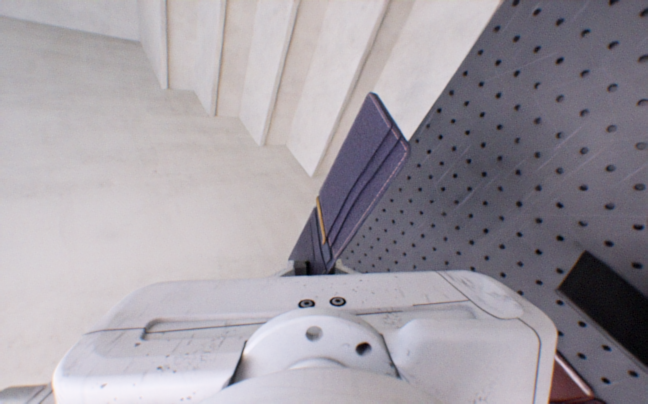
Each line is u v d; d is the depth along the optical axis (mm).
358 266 532
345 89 1099
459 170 351
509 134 302
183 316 120
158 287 146
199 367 91
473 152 335
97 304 663
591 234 262
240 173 1210
